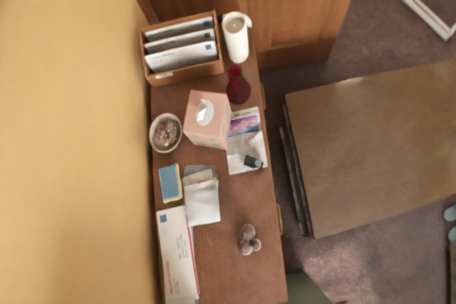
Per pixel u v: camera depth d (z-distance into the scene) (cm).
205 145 84.7
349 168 116.7
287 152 162.3
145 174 86.1
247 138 85.4
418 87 122.2
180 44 85.8
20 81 36.3
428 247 146.6
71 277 43.5
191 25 84.7
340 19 136.8
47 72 43.3
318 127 121.5
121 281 61.1
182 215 81.0
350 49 177.1
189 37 83.6
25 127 37.0
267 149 84.4
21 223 33.9
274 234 78.9
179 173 84.7
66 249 43.6
